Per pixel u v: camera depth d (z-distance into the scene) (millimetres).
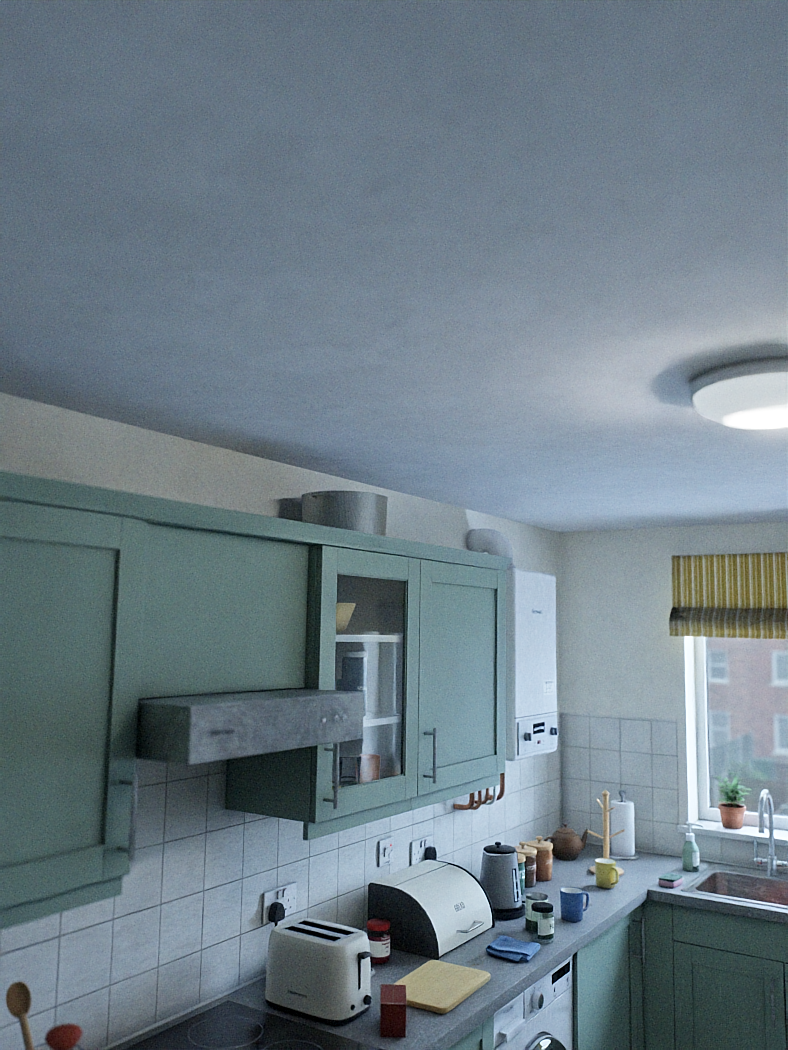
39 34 785
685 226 1133
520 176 1016
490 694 3193
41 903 1685
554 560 4508
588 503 3550
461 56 806
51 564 1726
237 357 1713
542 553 4391
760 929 3352
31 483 1670
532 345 1612
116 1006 2165
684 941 3492
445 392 1938
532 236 1169
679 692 4173
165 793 2327
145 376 1853
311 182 1037
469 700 3063
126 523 1871
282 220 1135
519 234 1164
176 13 756
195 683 2070
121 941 2187
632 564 4360
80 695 1764
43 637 1703
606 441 2404
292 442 2484
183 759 1791
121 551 1857
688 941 3484
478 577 3147
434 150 964
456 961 2739
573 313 1447
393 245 1203
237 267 1285
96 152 980
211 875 2446
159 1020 2271
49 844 1690
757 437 2325
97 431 2217
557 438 2377
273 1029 2239
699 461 2658
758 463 2673
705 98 863
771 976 3314
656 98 864
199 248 1223
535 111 889
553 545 4508
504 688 3268
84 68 832
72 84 857
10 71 839
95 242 1210
